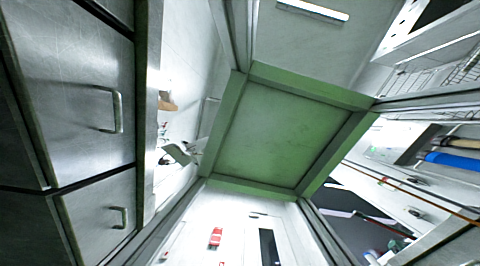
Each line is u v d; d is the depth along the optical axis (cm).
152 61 25.8
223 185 29.6
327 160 27.4
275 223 202.2
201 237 154.9
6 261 27.0
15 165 17.2
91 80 19.1
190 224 169.3
